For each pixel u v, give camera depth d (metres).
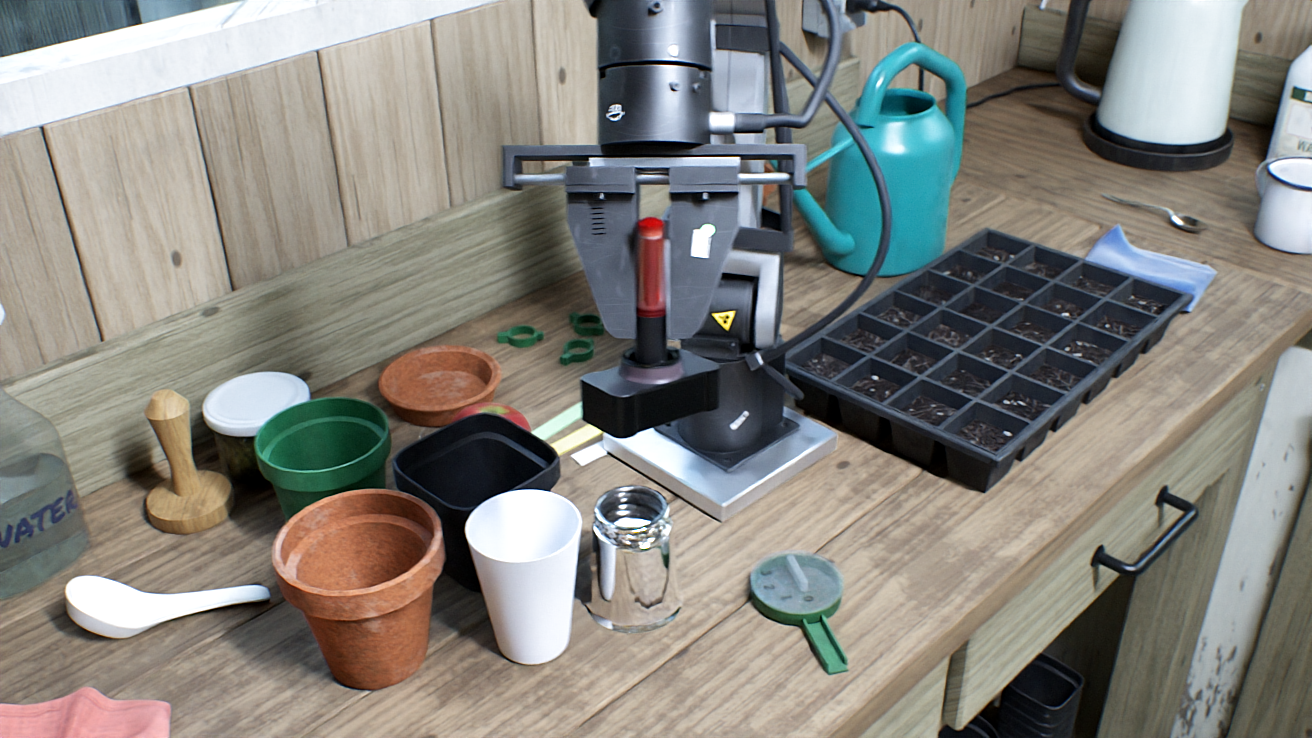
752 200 0.963
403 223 1.213
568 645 0.898
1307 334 1.374
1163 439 1.100
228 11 1.045
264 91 1.059
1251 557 1.529
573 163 0.647
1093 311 1.189
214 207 1.072
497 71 1.226
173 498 1.015
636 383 0.634
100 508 1.041
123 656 0.897
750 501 1.024
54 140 0.951
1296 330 1.277
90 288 1.015
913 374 1.099
